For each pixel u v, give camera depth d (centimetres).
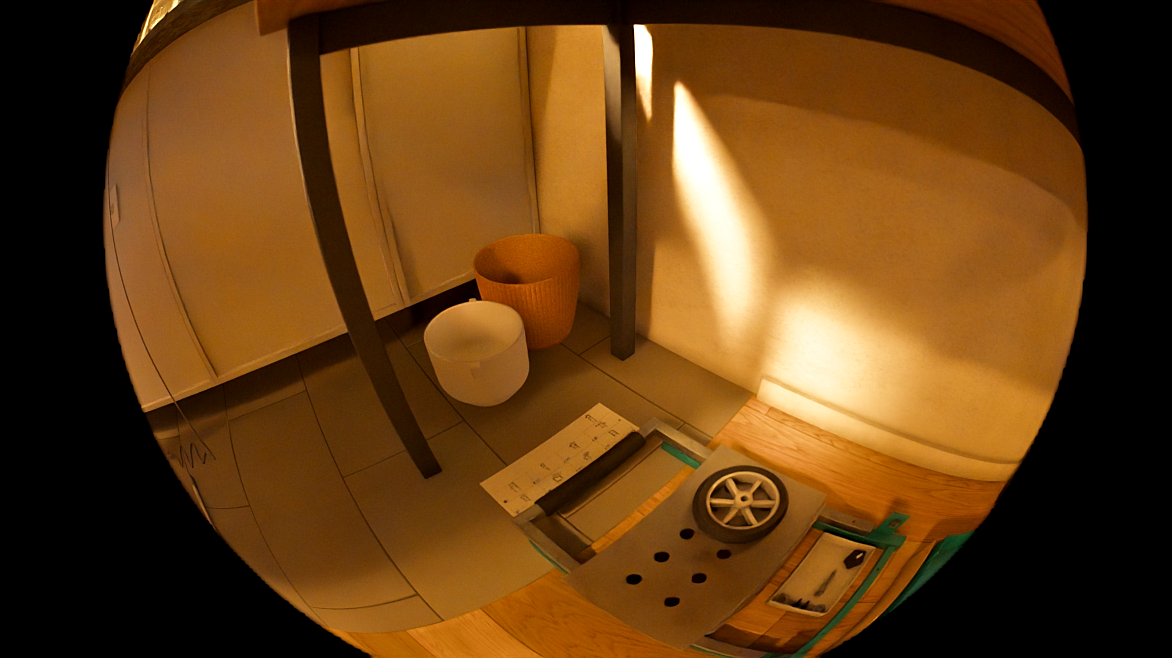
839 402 63.9
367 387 80.9
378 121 79.8
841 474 55.0
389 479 58.6
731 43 62.0
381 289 89.8
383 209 84.8
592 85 87.4
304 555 33.3
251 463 49.1
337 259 43.6
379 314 89.4
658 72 74.4
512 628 32.8
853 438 61.1
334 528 43.7
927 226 46.3
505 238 105.5
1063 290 20.7
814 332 65.6
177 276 48.3
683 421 74.6
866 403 59.4
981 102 34.0
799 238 63.8
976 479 33.1
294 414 68.0
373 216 83.5
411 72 81.8
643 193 86.4
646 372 88.1
